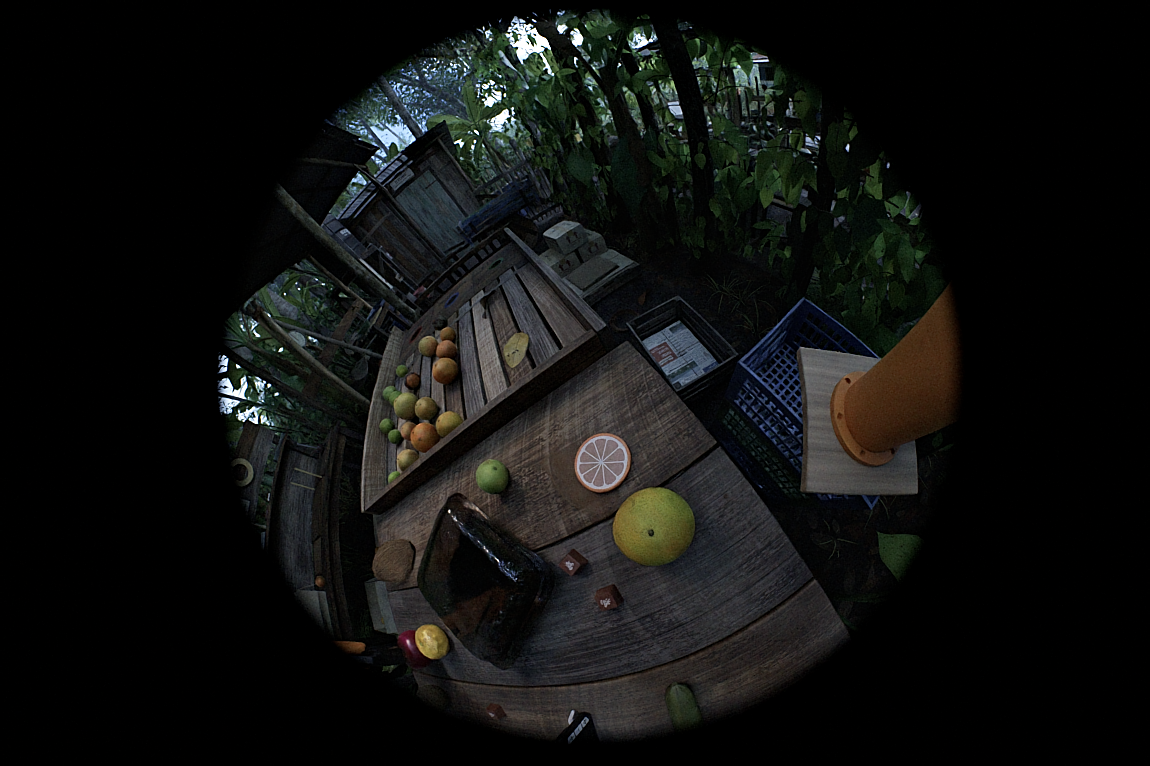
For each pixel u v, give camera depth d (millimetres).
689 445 254
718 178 919
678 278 1507
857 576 301
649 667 124
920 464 350
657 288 1530
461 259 1267
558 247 1641
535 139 1940
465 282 889
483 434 369
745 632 115
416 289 3630
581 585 208
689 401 1078
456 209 3146
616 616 175
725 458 229
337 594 368
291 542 420
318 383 1277
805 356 223
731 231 1322
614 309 1574
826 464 160
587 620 180
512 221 2295
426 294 1294
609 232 2216
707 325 981
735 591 149
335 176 934
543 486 294
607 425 307
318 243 1511
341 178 1067
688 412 274
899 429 87
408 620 217
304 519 608
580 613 188
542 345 471
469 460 363
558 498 279
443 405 511
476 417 338
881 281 348
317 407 1183
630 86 579
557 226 1702
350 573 1015
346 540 1244
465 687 124
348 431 1064
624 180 1100
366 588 657
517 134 1832
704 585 166
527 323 531
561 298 530
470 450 374
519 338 500
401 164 1972
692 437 257
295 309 1849
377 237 2634
